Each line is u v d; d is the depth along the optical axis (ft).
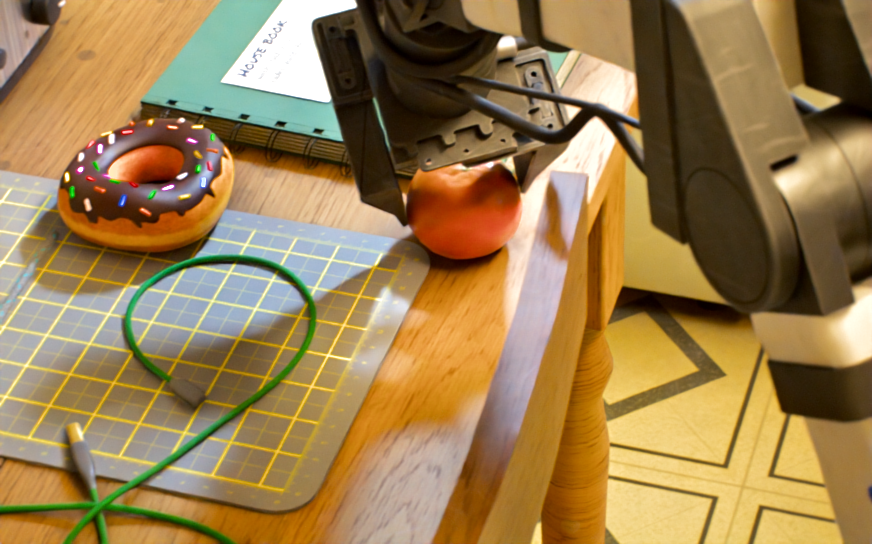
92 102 4.681
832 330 2.794
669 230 2.946
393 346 4.072
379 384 3.998
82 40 4.856
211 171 4.280
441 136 3.930
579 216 3.557
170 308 4.165
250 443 3.887
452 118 3.932
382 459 3.855
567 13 3.151
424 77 3.662
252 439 3.894
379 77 3.950
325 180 4.450
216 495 3.796
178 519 3.751
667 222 2.943
